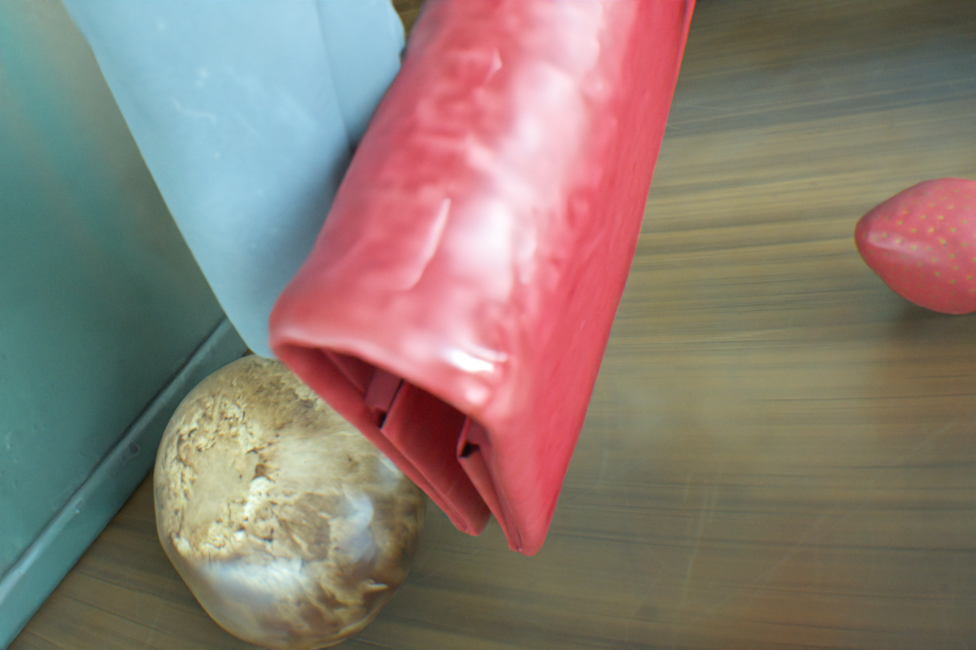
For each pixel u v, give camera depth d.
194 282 0.189
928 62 0.177
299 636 0.107
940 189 0.106
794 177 0.165
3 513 0.143
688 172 0.186
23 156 0.155
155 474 0.127
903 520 0.090
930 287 0.105
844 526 0.094
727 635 0.090
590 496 0.120
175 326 0.182
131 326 0.172
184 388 0.183
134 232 0.176
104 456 0.163
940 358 0.108
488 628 0.107
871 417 0.106
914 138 0.156
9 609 0.140
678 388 0.131
